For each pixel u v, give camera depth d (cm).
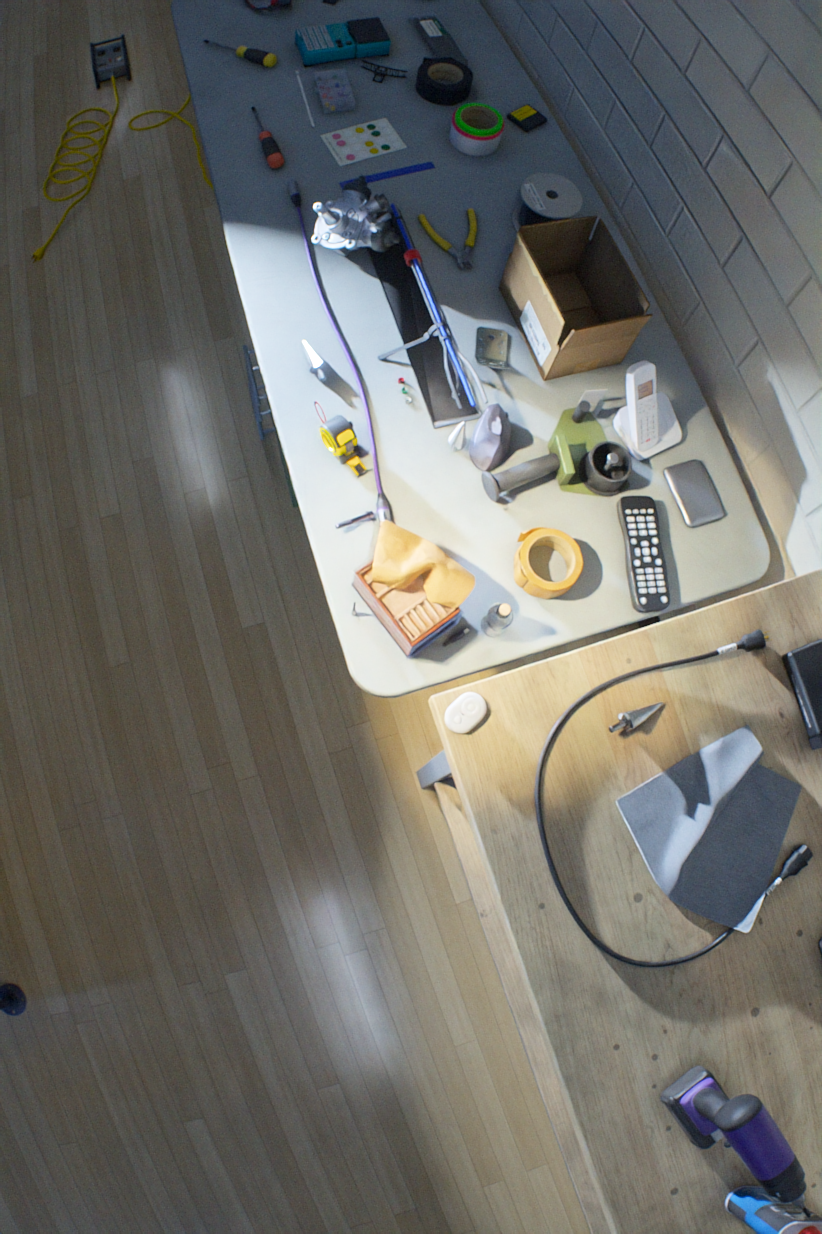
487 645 133.2
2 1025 169.1
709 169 130.1
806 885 112.9
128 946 179.7
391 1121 176.4
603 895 109.3
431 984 186.8
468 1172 174.7
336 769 197.4
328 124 158.1
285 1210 166.3
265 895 187.5
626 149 152.3
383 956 187.3
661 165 143.3
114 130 239.7
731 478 147.1
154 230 230.1
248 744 196.2
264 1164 169.3
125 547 204.4
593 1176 99.2
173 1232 160.4
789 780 116.4
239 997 180.2
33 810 184.7
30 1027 170.3
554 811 111.5
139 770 191.0
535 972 105.4
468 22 173.7
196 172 237.8
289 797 194.3
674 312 158.2
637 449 143.1
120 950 179.1
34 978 173.8
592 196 161.1
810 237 112.9
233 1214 164.2
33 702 191.3
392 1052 181.2
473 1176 174.5
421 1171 173.5
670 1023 105.5
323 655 204.1
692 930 109.3
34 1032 170.1
